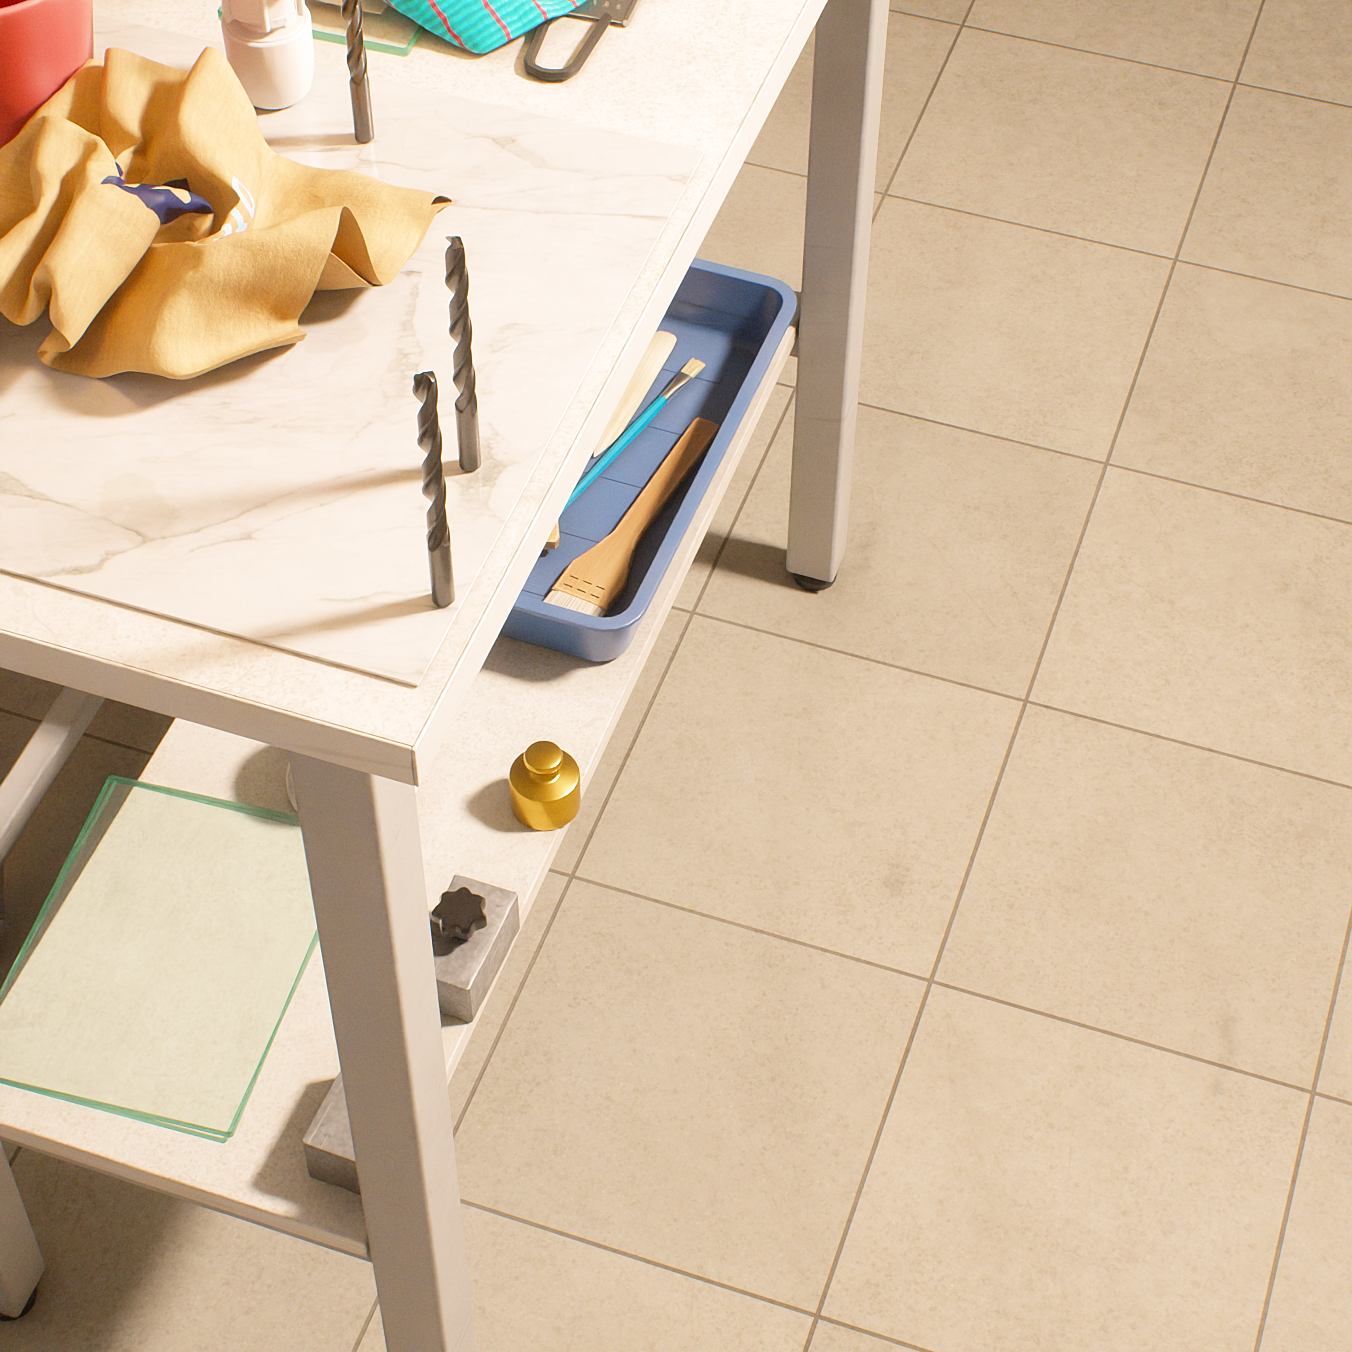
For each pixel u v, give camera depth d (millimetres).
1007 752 2208
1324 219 2653
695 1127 1974
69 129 1253
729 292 2061
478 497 1191
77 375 1243
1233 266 2607
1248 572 2341
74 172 1251
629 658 1876
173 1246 1910
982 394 2488
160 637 1140
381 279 1264
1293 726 2226
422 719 1110
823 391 2142
